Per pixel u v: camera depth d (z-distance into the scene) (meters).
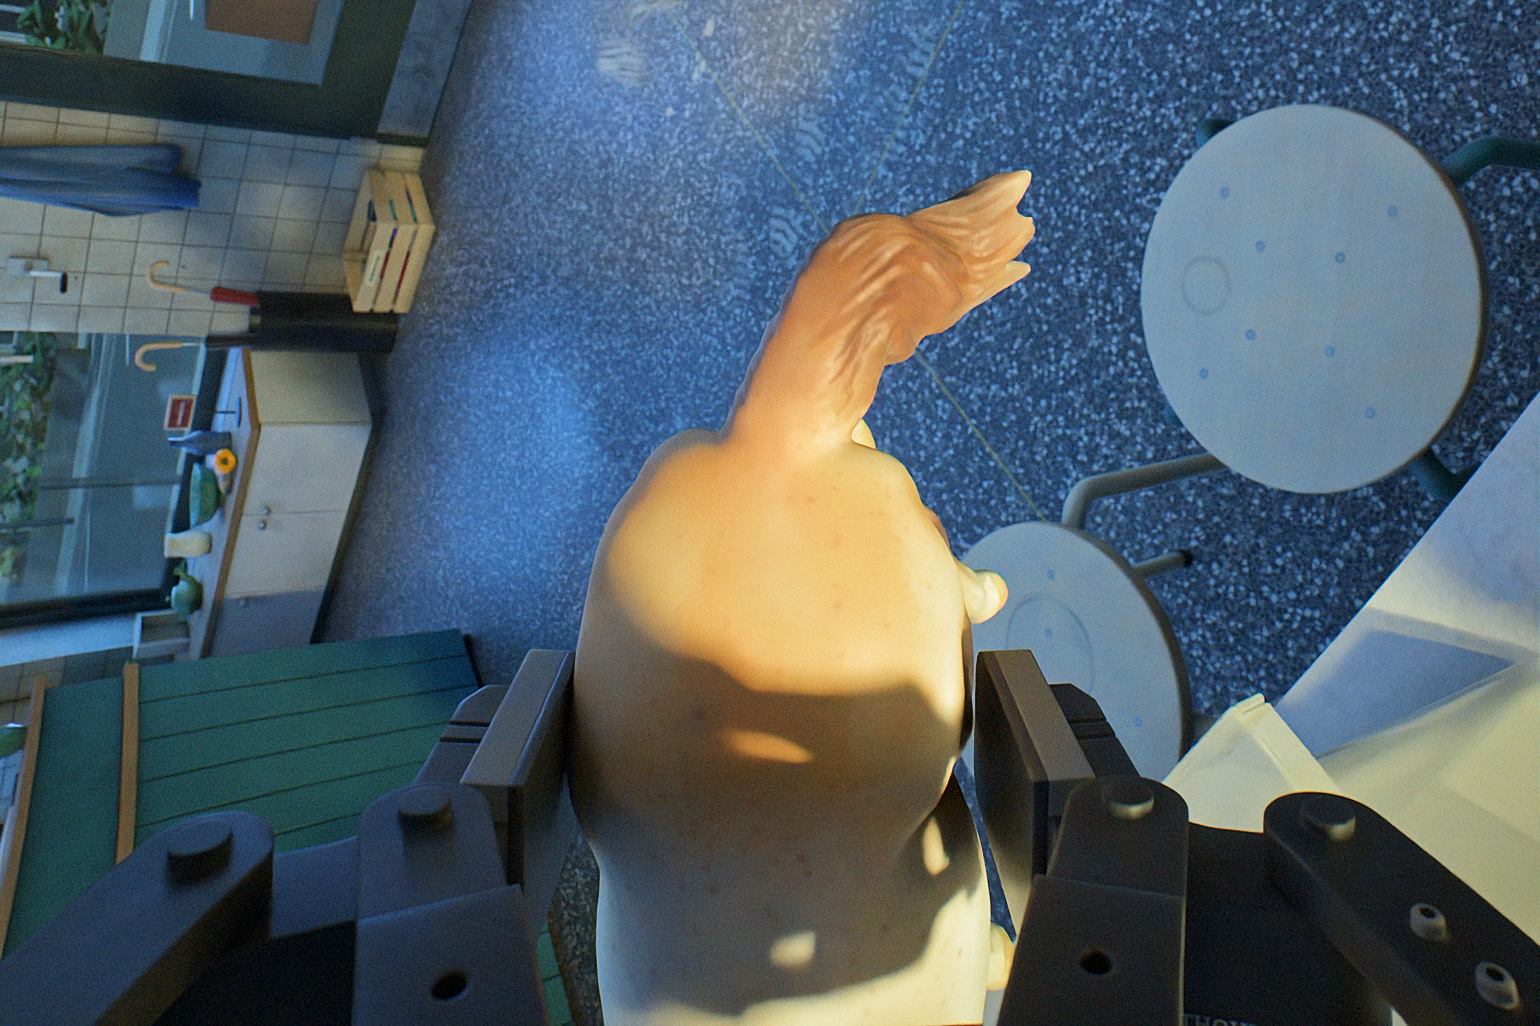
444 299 3.562
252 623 4.019
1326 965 0.088
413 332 3.773
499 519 2.997
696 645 0.119
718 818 0.110
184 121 3.390
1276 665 1.232
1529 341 1.089
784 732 0.112
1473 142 0.775
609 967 0.114
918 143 1.892
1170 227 0.935
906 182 1.899
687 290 2.385
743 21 2.377
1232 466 0.846
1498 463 0.412
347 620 4.044
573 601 2.593
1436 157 1.208
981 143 1.778
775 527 0.129
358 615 3.937
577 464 2.669
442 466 3.396
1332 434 0.787
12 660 4.084
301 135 3.632
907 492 0.141
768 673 0.116
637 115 2.681
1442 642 0.413
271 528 3.831
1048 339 1.604
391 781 2.562
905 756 0.113
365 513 3.994
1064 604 0.944
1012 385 1.641
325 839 2.375
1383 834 0.093
